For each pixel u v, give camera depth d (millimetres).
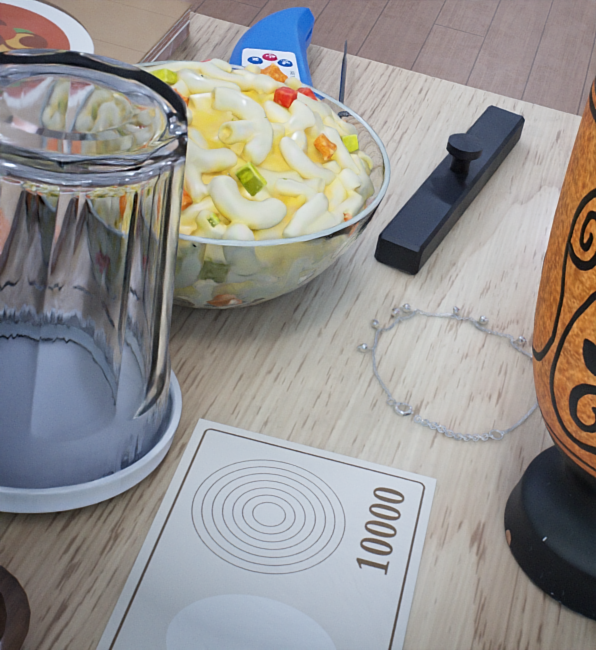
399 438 448
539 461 426
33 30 603
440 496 429
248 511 408
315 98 504
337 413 453
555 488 410
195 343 469
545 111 665
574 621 396
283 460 429
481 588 400
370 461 436
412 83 664
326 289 509
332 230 450
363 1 2435
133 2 645
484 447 452
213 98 471
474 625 388
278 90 483
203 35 665
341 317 497
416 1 2478
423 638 381
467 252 548
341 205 465
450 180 567
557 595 399
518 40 2417
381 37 2324
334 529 408
